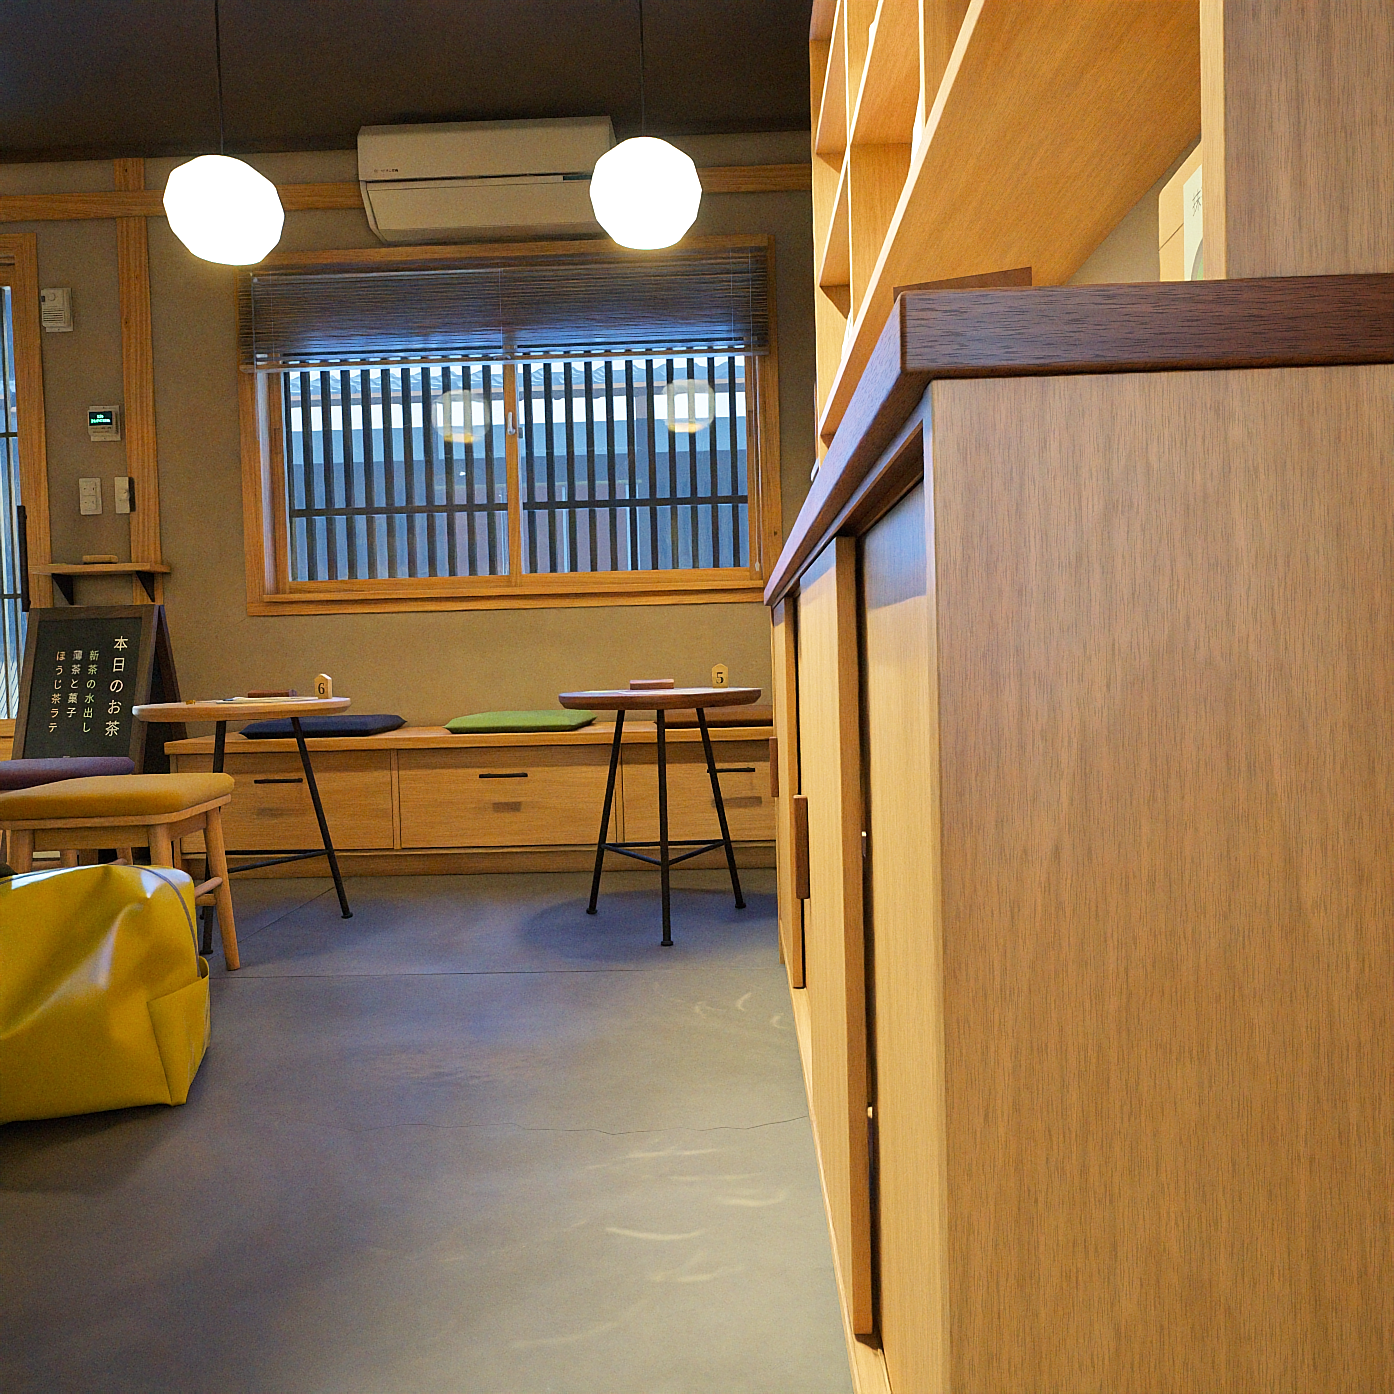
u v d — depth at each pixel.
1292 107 0.378
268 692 2.724
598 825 3.130
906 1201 0.685
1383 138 0.377
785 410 3.499
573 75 3.164
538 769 3.129
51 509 3.580
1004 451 0.385
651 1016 1.879
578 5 2.825
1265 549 0.383
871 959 0.838
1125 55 0.788
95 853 2.193
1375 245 0.378
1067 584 0.386
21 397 3.564
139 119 3.349
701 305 3.449
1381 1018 0.388
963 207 1.051
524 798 3.133
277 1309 1.051
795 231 3.478
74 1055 1.467
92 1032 1.472
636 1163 1.335
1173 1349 0.394
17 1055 1.436
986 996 0.392
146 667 3.132
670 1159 1.343
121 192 3.521
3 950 1.472
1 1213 1.253
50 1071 1.459
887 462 0.512
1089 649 0.386
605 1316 1.026
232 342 3.543
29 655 3.178
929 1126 0.591
